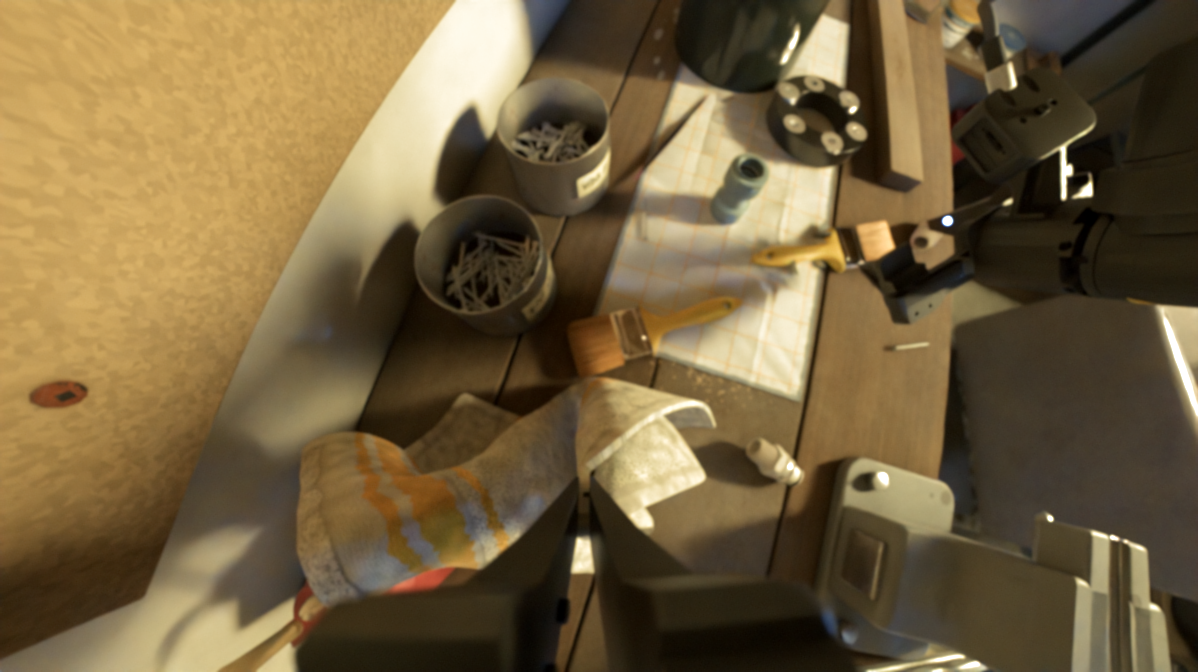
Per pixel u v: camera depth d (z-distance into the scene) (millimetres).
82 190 73
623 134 329
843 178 336
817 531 266
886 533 212
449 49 227
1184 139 93
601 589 82
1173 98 93
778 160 333
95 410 87
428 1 160
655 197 315
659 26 364
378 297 248
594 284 296
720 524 264
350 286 218
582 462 124
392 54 154
